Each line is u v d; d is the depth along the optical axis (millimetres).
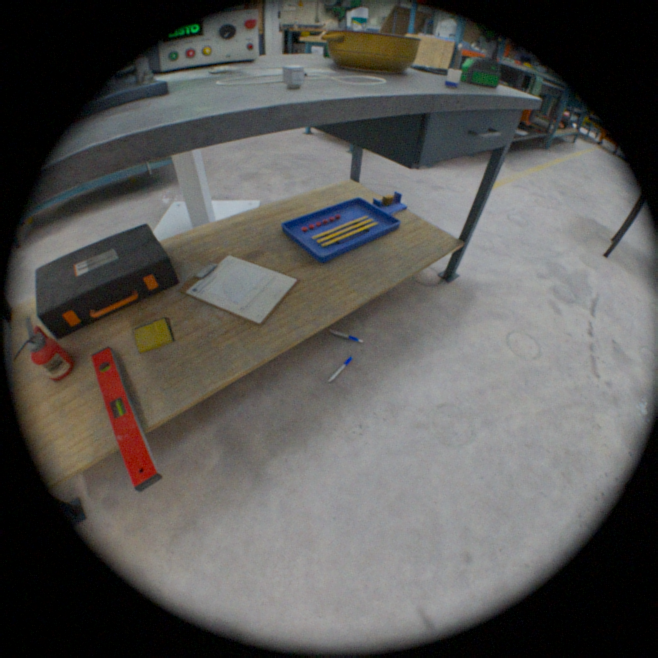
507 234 1640
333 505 709
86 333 762
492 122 718
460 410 901
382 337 1076
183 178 1252
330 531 669
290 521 678
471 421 877
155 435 788
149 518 648
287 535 657
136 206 1621
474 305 1220
